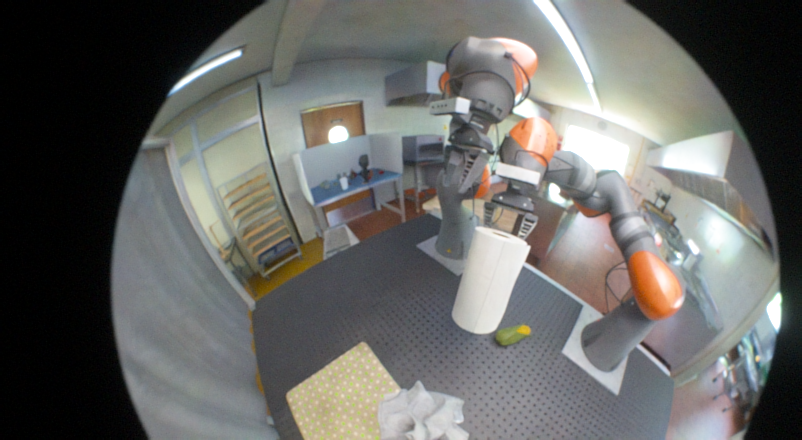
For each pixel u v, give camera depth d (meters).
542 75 1.758
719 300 0.602
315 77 1.167
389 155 2.316
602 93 1.456
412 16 0.554
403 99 2.260
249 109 0.841
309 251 2.463
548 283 0.870
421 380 0.553
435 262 0.943
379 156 2.487
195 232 0.313
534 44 0.864
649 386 0.452
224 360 0.323
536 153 0.337
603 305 1.914
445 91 0.227
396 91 1.872
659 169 2.406
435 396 0.500
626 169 3.278
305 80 1.108
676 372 0.970
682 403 0.802
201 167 0.725
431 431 0.427
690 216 1.486
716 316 0.589
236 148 1.035
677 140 1.104
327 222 2.758
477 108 0.245
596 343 0.552
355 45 0.928
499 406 0.497
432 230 1.154
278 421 0.378
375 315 0.715
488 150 0.290
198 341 0.228
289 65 0.601
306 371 0.526
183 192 0.189
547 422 0.447
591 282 2.195
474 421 0.467
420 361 0.610
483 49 0.157
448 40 1.089
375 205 3.290
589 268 2.406
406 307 0.749
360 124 2.180
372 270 0.891
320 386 0.498
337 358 0.578
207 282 0.364
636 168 3.016
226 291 0.509
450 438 0.429
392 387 0.529
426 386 0.540
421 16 0.566
